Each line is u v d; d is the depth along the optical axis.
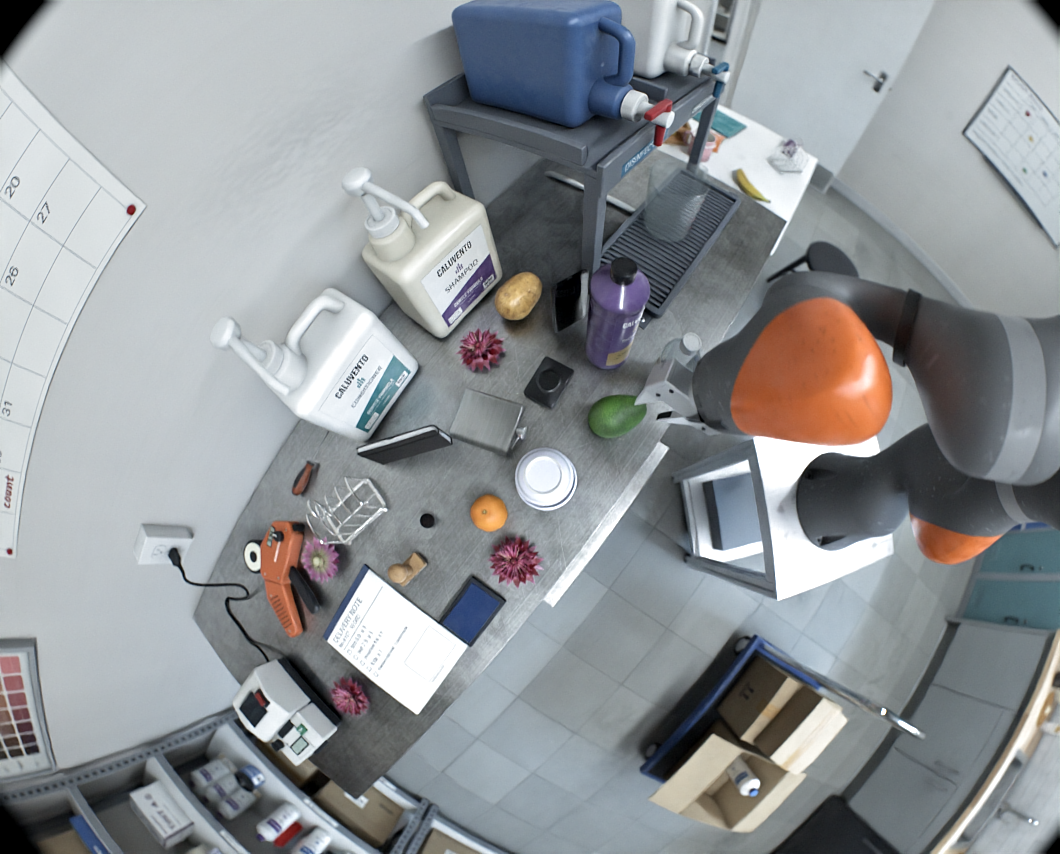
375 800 1.074
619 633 1.379
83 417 0.256
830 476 0.668
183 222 0.282
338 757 0.533
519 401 0.672
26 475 0.168
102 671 0.334
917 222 1.475
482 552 0.619
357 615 0.600
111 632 0.368
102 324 0.240
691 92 0.440
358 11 0.245
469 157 0.642
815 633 1.287
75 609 0.272
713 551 1.282
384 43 0.318
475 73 0.398
